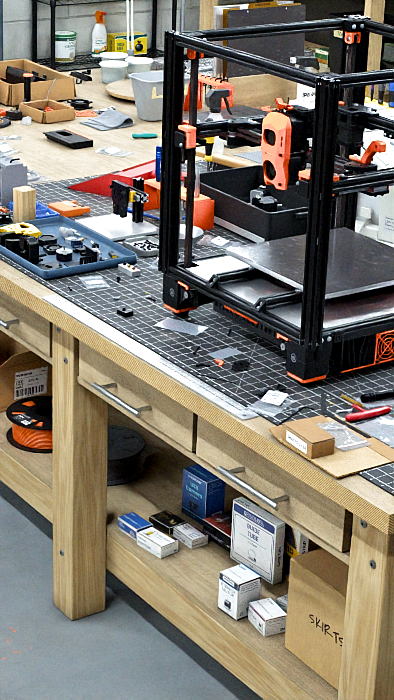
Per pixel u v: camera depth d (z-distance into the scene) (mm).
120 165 4132
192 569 3210
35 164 4113
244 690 3176
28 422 3707
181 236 3524
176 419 2873
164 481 3585
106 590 3531
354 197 3252
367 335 2769
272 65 2626
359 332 2755
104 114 4597
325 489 2437
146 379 2841
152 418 2947
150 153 4262
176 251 3022
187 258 3035
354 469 2437
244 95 4761
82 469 3275
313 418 2598
